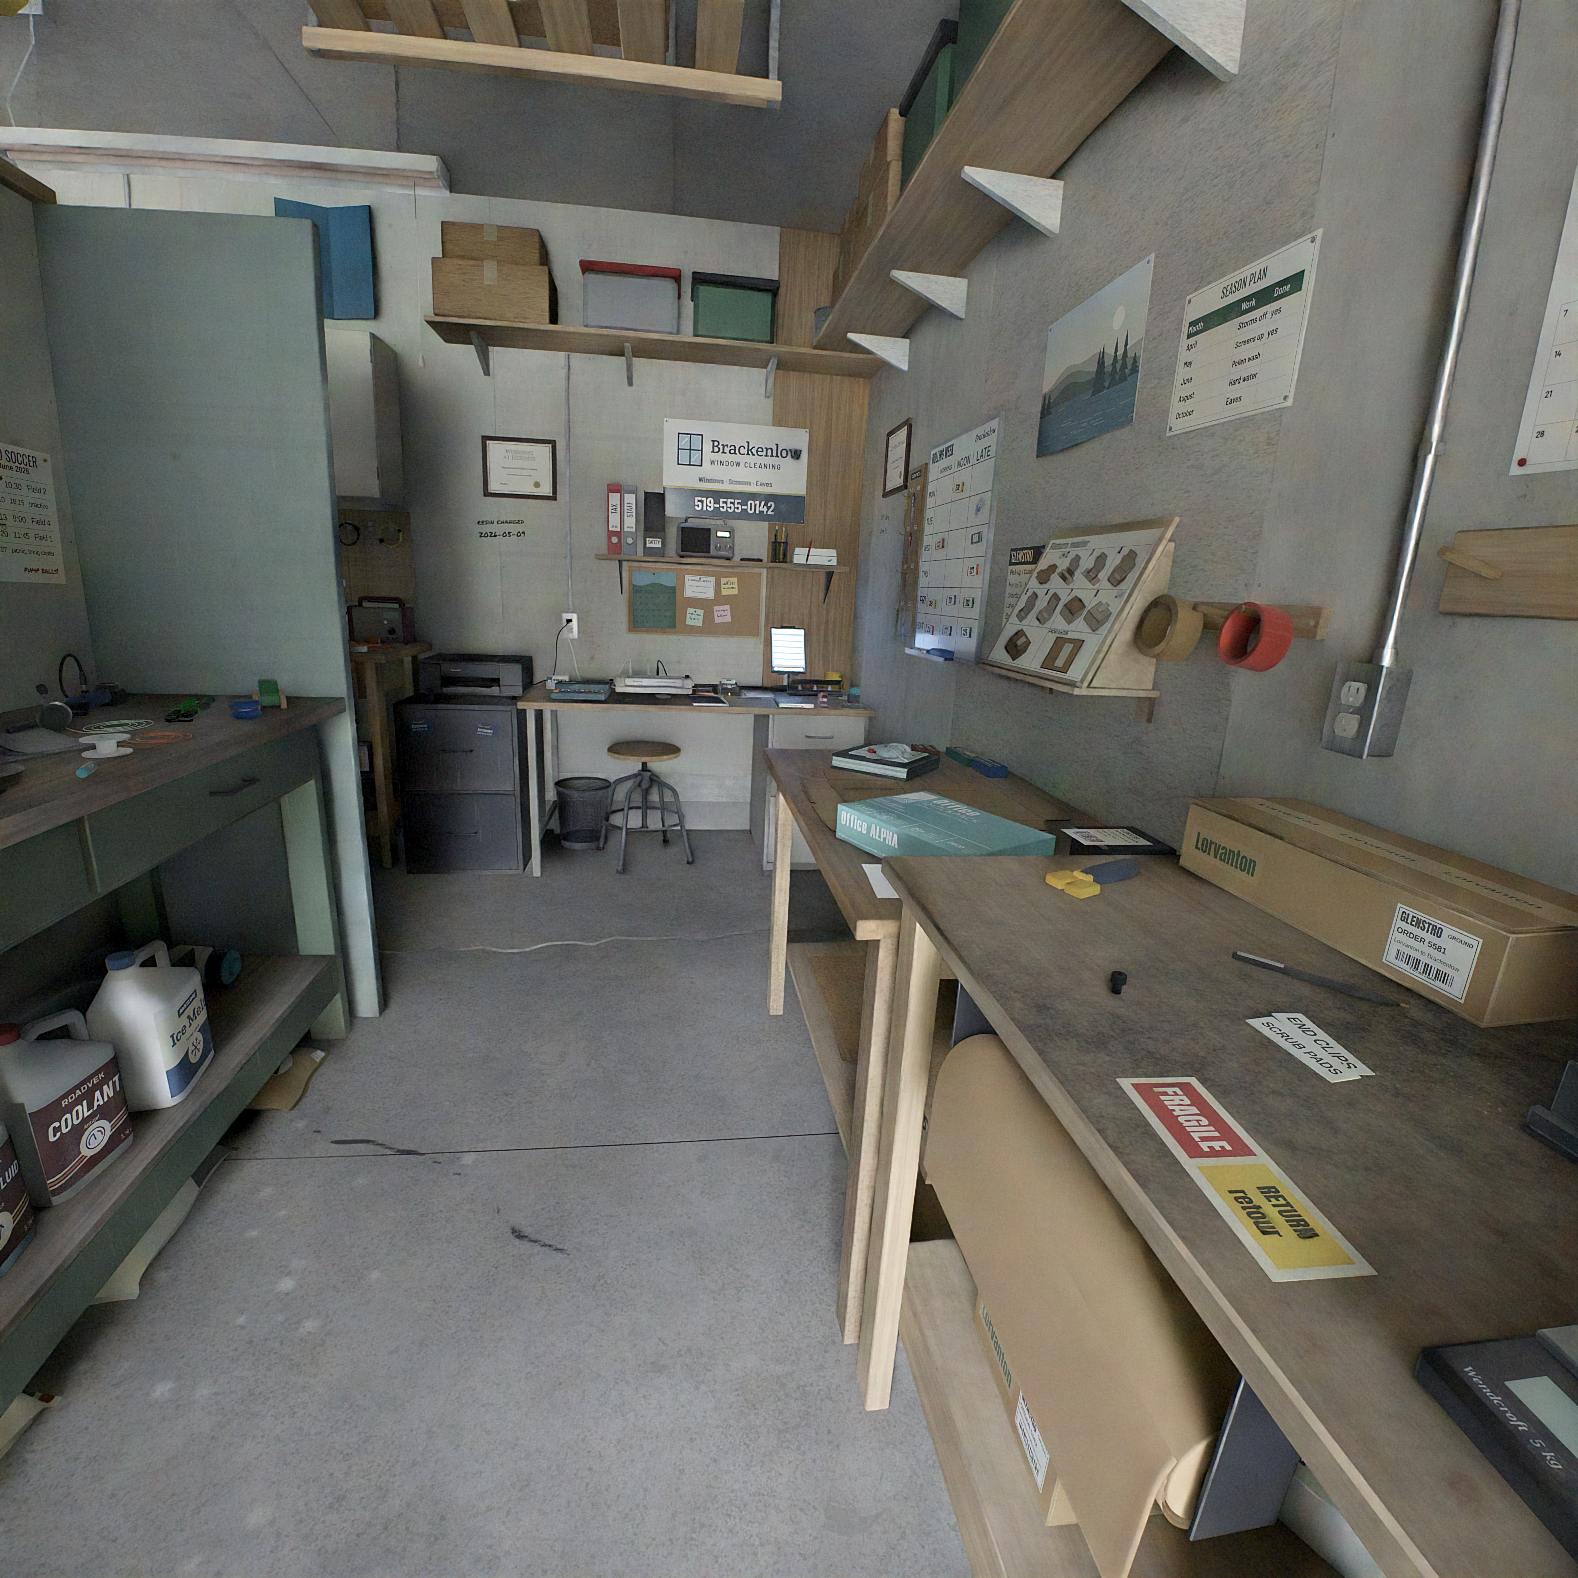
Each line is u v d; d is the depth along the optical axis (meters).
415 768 3.036
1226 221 1.193
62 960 1.682
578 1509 0.992
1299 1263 0.384
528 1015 2.169
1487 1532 0.263
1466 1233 0.405
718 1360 1.212
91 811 1.033
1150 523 1.359
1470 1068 0.563
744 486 3.518
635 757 3.213
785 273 3.313
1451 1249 0.394
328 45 1.460
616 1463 1.052
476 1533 0.956
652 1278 1.355
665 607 3.600
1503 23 0.737
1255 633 1.124
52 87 2.333
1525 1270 0.381
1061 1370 0.500
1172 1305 0.460
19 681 1.558
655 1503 1.005
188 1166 1.323
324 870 1.883
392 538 3.354
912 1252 1.125
